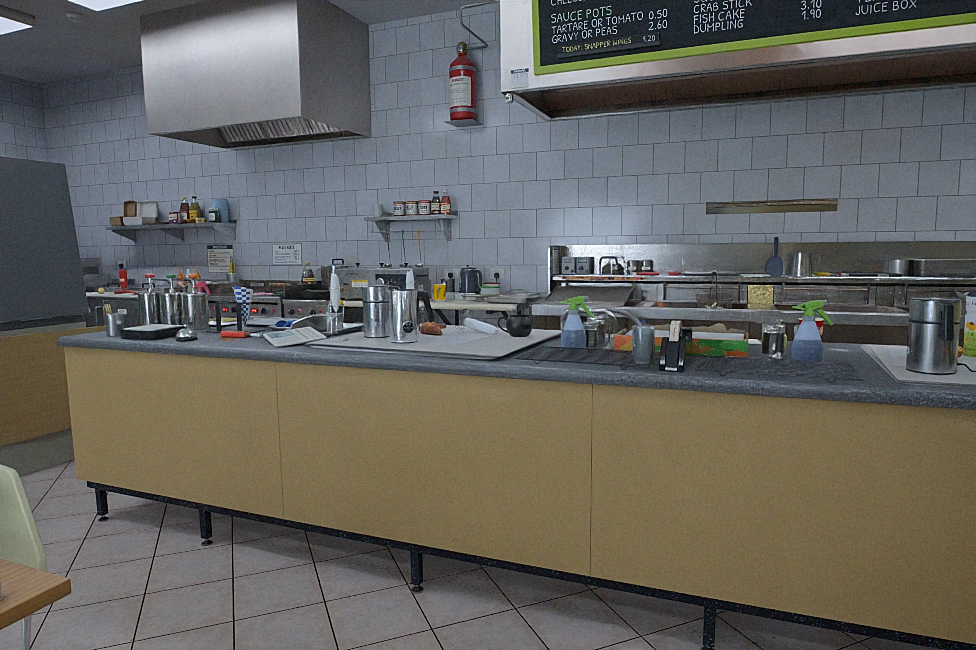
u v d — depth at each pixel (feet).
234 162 17.943
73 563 8.131
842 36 7.143
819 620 5.738
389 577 7.753
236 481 8.057
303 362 7.331
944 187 11.719
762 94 12.678
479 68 14.881
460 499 6.845
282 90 13.622
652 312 11.591
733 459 5.723
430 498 6.987
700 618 6.811
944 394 4.982
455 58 15.077
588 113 13.800
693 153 13.323
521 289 13.897
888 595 5.364
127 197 19.702
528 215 14.849
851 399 5.232
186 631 6.653
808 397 5.355
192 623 6.799
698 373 5.872
